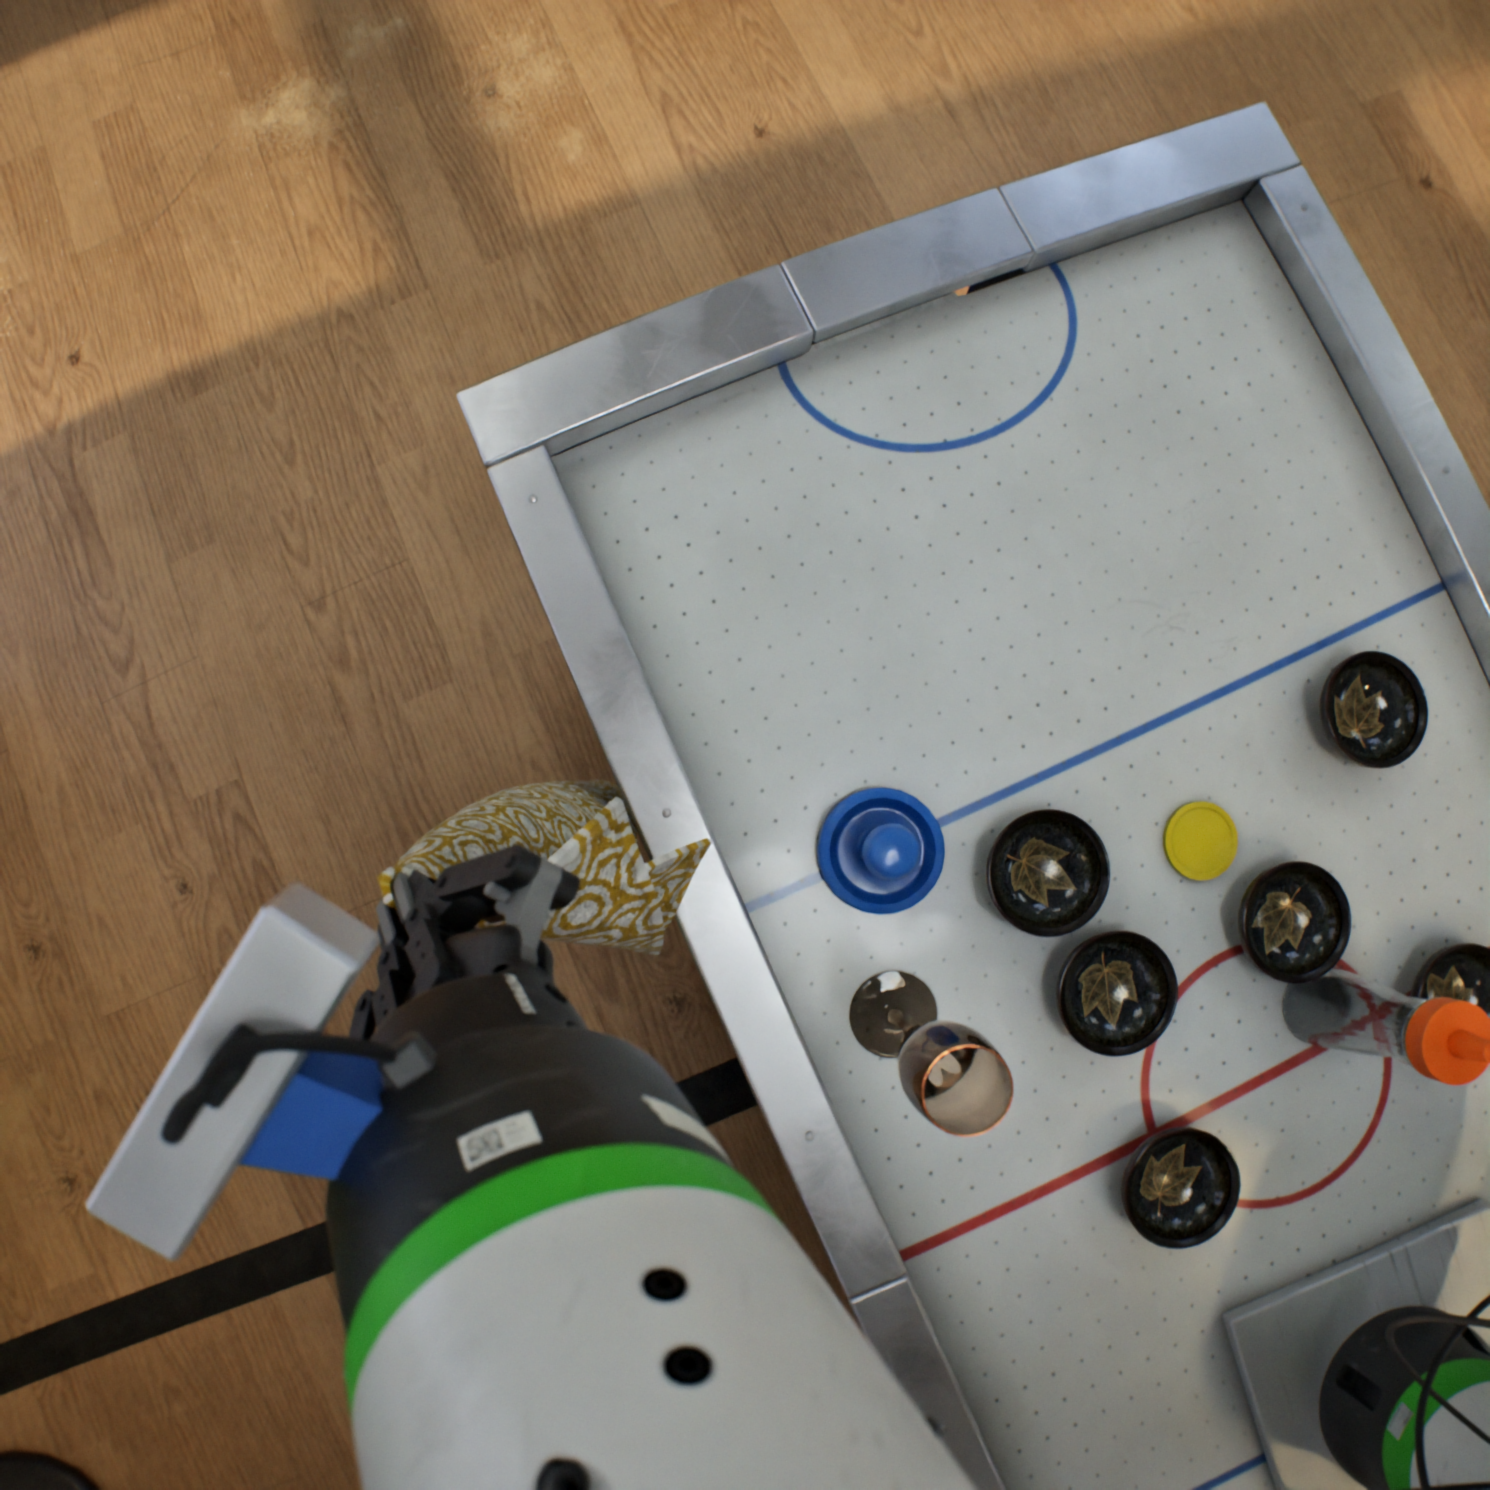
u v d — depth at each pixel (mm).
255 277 1634
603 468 817
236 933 1531
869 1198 731
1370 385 800
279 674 1570
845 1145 734
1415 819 794
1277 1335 738
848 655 804
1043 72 1681
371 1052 227
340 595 1582
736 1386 151
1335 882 750
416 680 1570
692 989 1530
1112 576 811
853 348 828
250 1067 213
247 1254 1482
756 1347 160
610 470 816
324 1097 223
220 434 1607
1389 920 786
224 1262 1480
